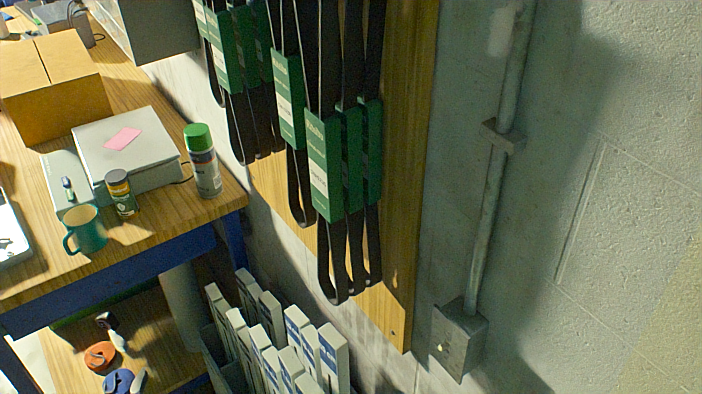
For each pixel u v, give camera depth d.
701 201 0.446
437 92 0.672
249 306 1.540
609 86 0.475
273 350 1.148
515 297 0.701
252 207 1.549
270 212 1.427
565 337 0.650
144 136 1.566
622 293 0.552
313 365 1.198
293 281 1.496
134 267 1.519
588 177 0.531
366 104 0.711
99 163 1.476
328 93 0.664
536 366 0.721
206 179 1.463
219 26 0.853
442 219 0.771
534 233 0.625
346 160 0.741
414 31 0.628
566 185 0.558
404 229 0.826
